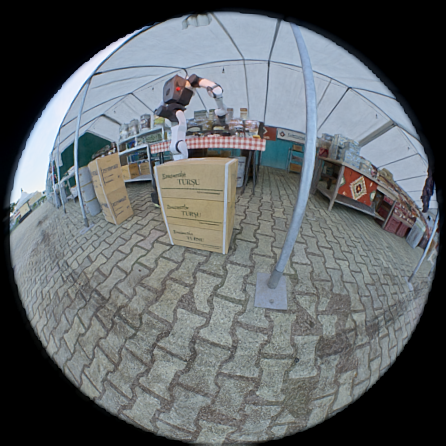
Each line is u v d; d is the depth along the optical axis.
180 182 0.566
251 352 0.342
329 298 0.492
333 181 3.343
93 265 0.590
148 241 0.854
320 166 1.638
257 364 0.297
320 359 0.244
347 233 1.008
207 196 0.588
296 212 0.409
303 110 2.160
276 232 0.989
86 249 0.699
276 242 0.889
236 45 0.484
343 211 1.505
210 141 1.313
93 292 0.437
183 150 1.092
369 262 0.636
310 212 1.338
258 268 0.703
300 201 0.387
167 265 0.696
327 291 0.531
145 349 0.304
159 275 0.633
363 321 0.297
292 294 0.554
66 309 0.254
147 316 0.433
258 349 0.350
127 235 0.895
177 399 0.149
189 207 0.641
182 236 0.778
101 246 0.754
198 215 0.660
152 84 1.610
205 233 0.726
